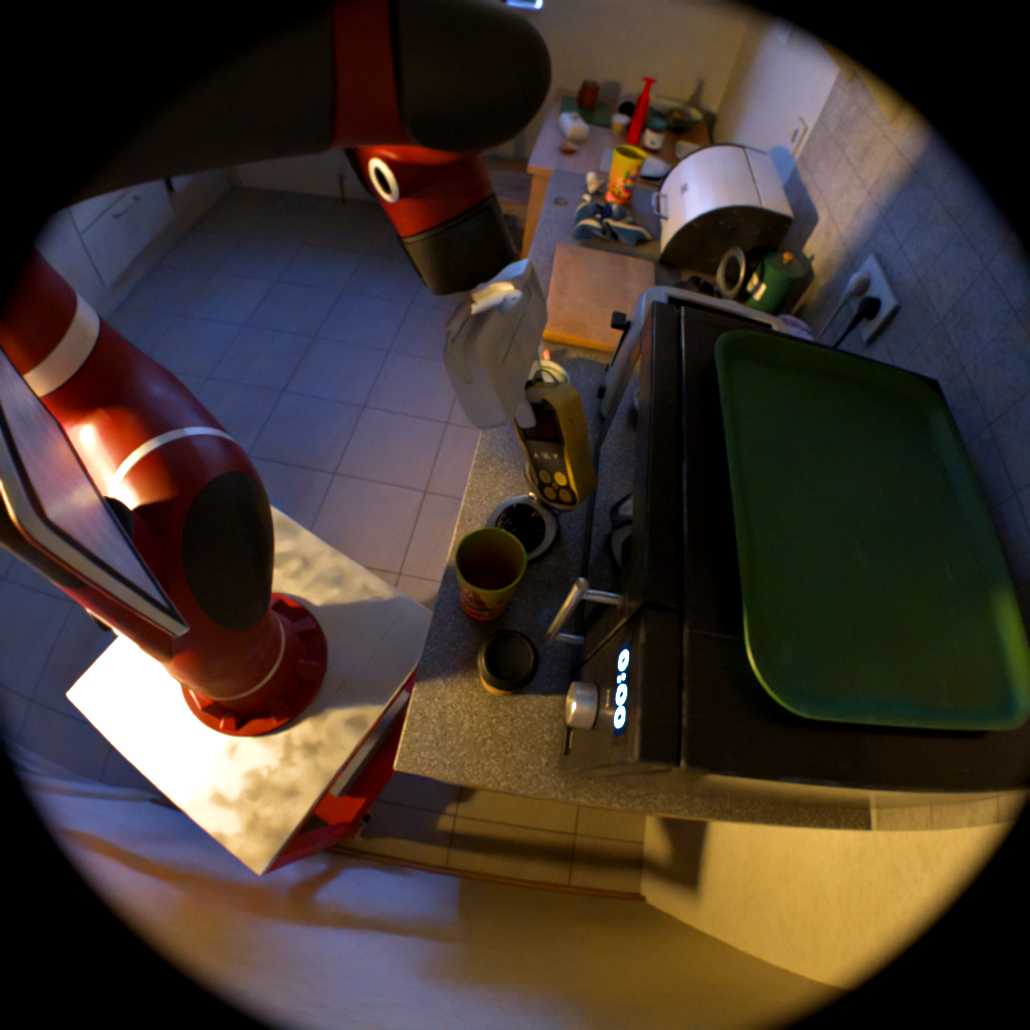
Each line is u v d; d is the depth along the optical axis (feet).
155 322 6.636
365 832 4.097
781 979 1.930
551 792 1.821
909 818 1.708
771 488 1.428
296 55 0.528
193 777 1.971
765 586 1.265
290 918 1.935
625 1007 1.560
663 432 1.501
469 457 6.170
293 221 8.173
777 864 2.471
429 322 7.265
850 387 1.719
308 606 2.415
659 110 6.488
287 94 0.559
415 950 1.894
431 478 5.945
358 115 0.640
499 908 2.980
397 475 5.901
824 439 1.563
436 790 4.347
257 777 2.016
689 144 6.105
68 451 1.123
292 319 6.961
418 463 6.024
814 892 2.129
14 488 0.610
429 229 1.164
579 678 1.782
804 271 3.439
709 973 2.045
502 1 5.681
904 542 1.403
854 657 1.198
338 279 7.509
